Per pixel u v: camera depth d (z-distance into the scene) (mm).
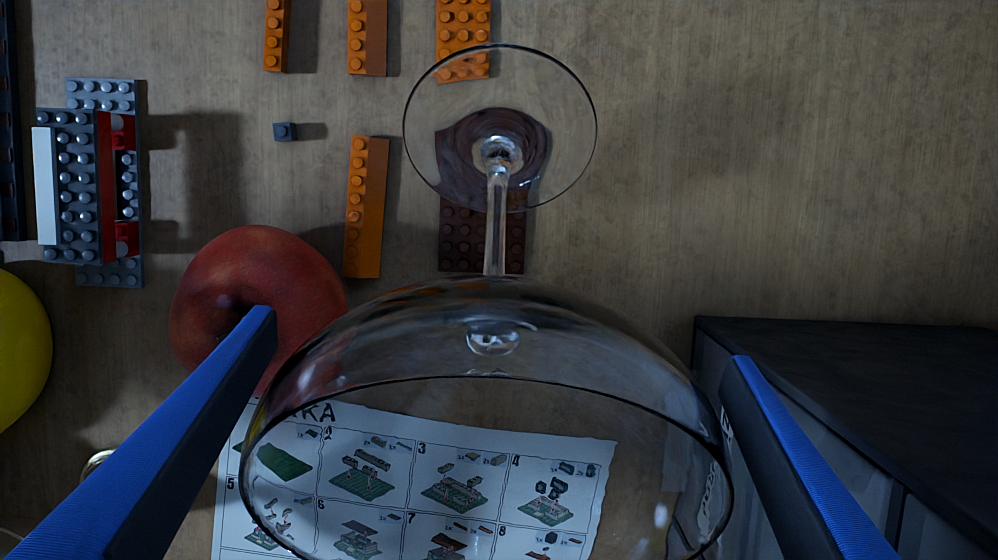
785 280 305
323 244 304
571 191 300
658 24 288
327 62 292
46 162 262
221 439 110
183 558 329
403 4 288
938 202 298
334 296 269
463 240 300
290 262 258
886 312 306
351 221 293
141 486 88
